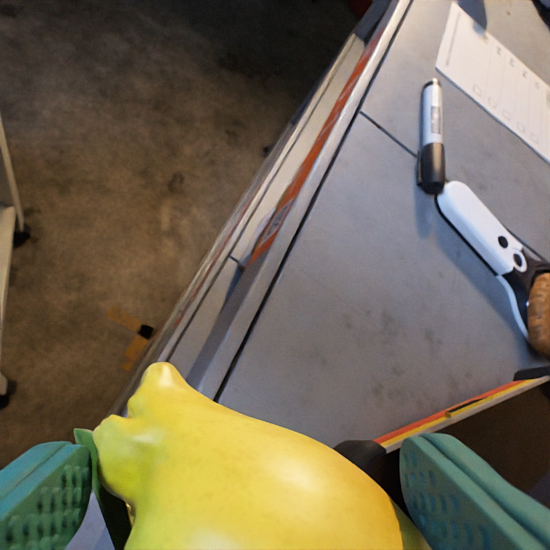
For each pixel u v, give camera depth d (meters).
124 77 1.338
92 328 1.044
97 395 0.999
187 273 1.206
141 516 0.075
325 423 0.245
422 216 0.348
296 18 1.838
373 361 0.275
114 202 1.181
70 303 1.042
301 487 0.073
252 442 0.081
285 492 0.071
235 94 1.525
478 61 0.484
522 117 0.484
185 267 1.209
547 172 0.470
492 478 0.067
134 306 1.108
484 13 0.542
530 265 0.364
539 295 0.338
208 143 1.396
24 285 1.010
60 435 0.940
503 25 0.556
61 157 1.158
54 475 0.072
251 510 0.068
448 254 0.346
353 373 0.265
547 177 0.466
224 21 1.630
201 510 0.069
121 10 1.425
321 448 0.087
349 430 0.250
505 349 0.337
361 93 0.368
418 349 0.296
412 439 0.084
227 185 1.372
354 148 0.339
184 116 1.390
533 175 0.454
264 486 0.072
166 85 1.401
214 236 1.286
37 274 1.031
